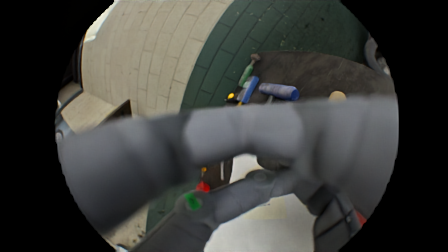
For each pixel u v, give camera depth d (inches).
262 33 10.99
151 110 19.83
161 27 8.52
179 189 14.46
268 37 11.40
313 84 3.78
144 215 7.30
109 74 10.78
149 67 13.29
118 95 15.30
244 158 7.26
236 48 13.08
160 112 20.48
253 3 6.71
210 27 10.26
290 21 8.27
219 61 14.56
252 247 2.37
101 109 13.08
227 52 13.53
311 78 3.92
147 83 15.38
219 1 6.57
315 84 3.65
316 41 9.79
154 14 5.92
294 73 5.25
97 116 11.29
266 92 6.60
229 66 15.25
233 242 3.43
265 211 3.61
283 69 6.44
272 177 1.98
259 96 8.77
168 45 11.35
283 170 2.19
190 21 8.98
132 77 13.60
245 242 2.97
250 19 9.25
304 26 8.20
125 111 14.55
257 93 9.30
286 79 5.92
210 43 12.27
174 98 18.56
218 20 9.42
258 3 6.59
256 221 3.63
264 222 3.21
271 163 2.86
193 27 9.89
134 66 12.17
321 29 7.15
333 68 2.52
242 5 7.22
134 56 10.75
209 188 11.21
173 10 6.56
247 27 10.38
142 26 6.90
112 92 14.17
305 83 4.31
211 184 11.56
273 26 9.75
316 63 3.55
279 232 2.14
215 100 19.66
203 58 13.98
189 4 6.33
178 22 8.67
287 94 4.50
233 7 7.59
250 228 3.57
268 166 2.94
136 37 8.10
